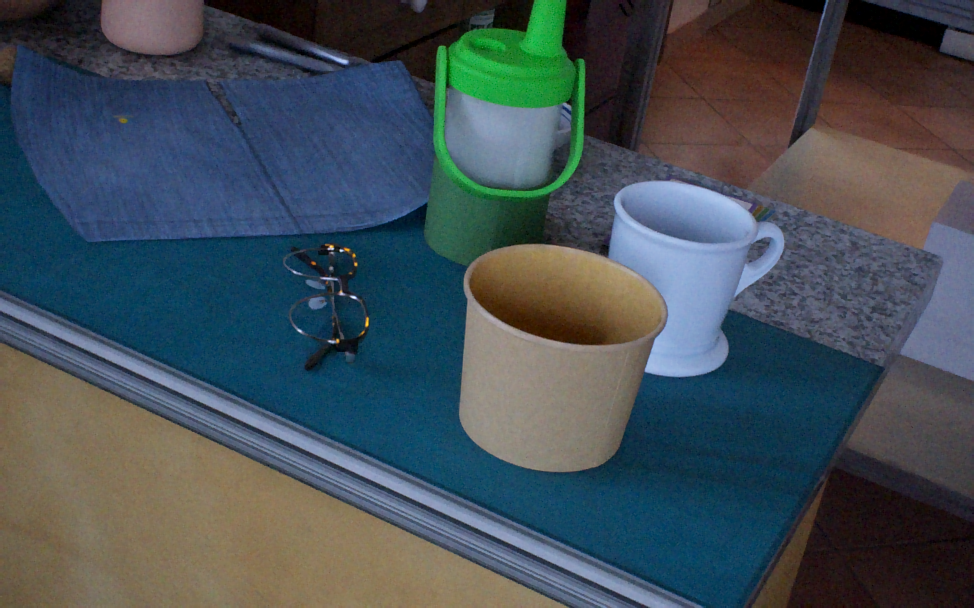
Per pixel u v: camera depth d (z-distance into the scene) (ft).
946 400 7.297
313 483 2.578
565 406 2.438
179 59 3.938
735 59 14.012
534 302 2.707
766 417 2.791
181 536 2.897
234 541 2.830
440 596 2.629
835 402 2.881
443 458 2.505
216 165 3.366
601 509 2.448
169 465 2.836
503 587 2.550
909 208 9.424
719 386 2.865
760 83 13.504
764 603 3.561
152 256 2.963
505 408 2.470
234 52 4.048
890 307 3.297
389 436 2.538
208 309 2.815
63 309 2.733
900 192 9.642
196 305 2.821
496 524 2.416
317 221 3.195
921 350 7.585
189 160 3.367
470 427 2.560
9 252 2.886
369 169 3.482
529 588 2.437
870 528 7.540
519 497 2.442
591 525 2.405
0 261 2.850
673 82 13.146
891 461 6.750
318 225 3.179
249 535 2.804
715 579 2.332
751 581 2.342
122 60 3.867
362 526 2.654
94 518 3.003
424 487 2.460
